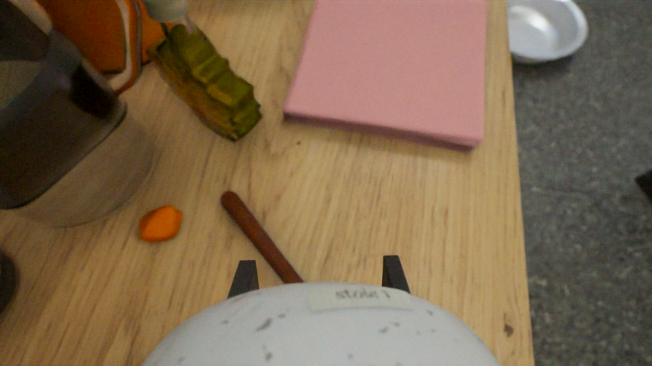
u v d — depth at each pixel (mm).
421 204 285
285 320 59
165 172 298
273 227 278
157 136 313
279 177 296
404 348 55
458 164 300
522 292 257
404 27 341
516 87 1432
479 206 284
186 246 272
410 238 273
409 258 267
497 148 306
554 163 1290
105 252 270
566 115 1375
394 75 317
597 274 1127
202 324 64
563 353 1036
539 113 1380
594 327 1064
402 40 335
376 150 306
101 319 251
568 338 1052
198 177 296
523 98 1410
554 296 1100
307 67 322
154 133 314
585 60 1487
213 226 278
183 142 310
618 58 1489
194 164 301
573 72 1461
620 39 1532
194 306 254
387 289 69
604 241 1171
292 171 298
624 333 1057
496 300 254
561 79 1447
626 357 1031
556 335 1055
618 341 1048
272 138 311
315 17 348
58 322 250
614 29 1556
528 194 1241
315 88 312
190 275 263
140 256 269
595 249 1160
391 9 351
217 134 313
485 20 346
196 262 267
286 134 313
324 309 60
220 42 358
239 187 292
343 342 54
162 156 304
